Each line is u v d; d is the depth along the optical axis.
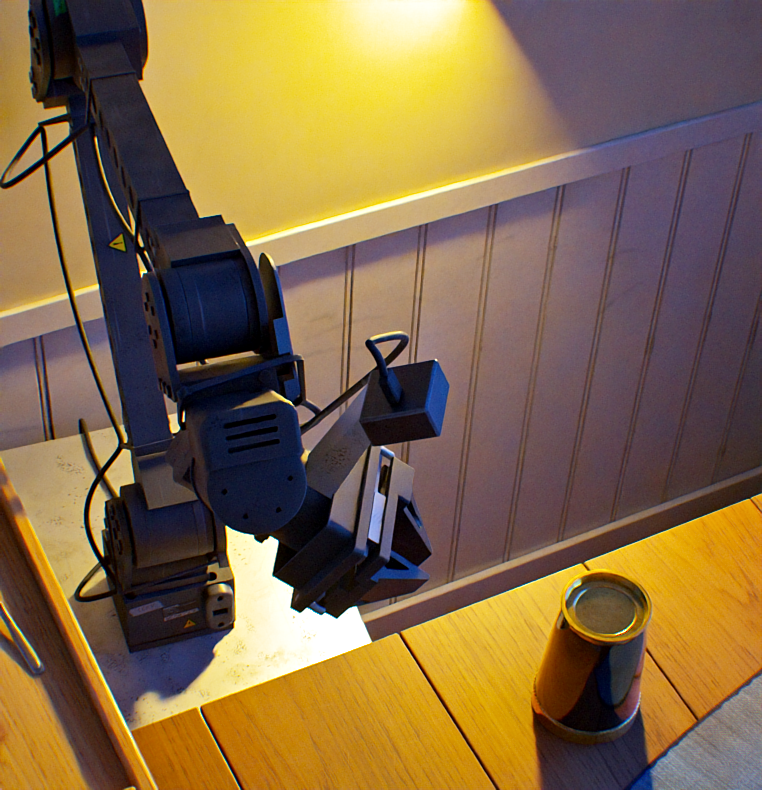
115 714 1.248
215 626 1.504
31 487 1.635
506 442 2.095
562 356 2.034
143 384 1.403
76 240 1.579
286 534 1.055
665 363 2.140
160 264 1.068
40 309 1.603
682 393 2.201
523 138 1.762
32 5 1.308
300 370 1.029
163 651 1.510
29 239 1.553
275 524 0.986
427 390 0.982
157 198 1.108
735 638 1.388
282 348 1.021
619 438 2.202
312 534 1.053
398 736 1.307
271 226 1.682
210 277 1.018
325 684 1.338
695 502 2.370
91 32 1.279
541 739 1.311
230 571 1.494
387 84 1.629
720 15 1.775
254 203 1.652
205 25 1.487
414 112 1.669
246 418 0.963
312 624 1.539
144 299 1.047
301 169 1.651
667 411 2.213
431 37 1.616
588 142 1.811
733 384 2.243
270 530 0.985
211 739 1.297
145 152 1.154
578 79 1.742
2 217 1.522
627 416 2.178
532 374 2.031
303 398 1.058
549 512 2.239
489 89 1.695
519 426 2.085
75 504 1.623
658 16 1.734
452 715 1.324
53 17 1.294
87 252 1.595
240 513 0.979
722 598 1.416
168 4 1.455
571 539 2.299
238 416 0.962
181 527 1.388
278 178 1.645
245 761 1.284
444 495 2.107
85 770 1.231
